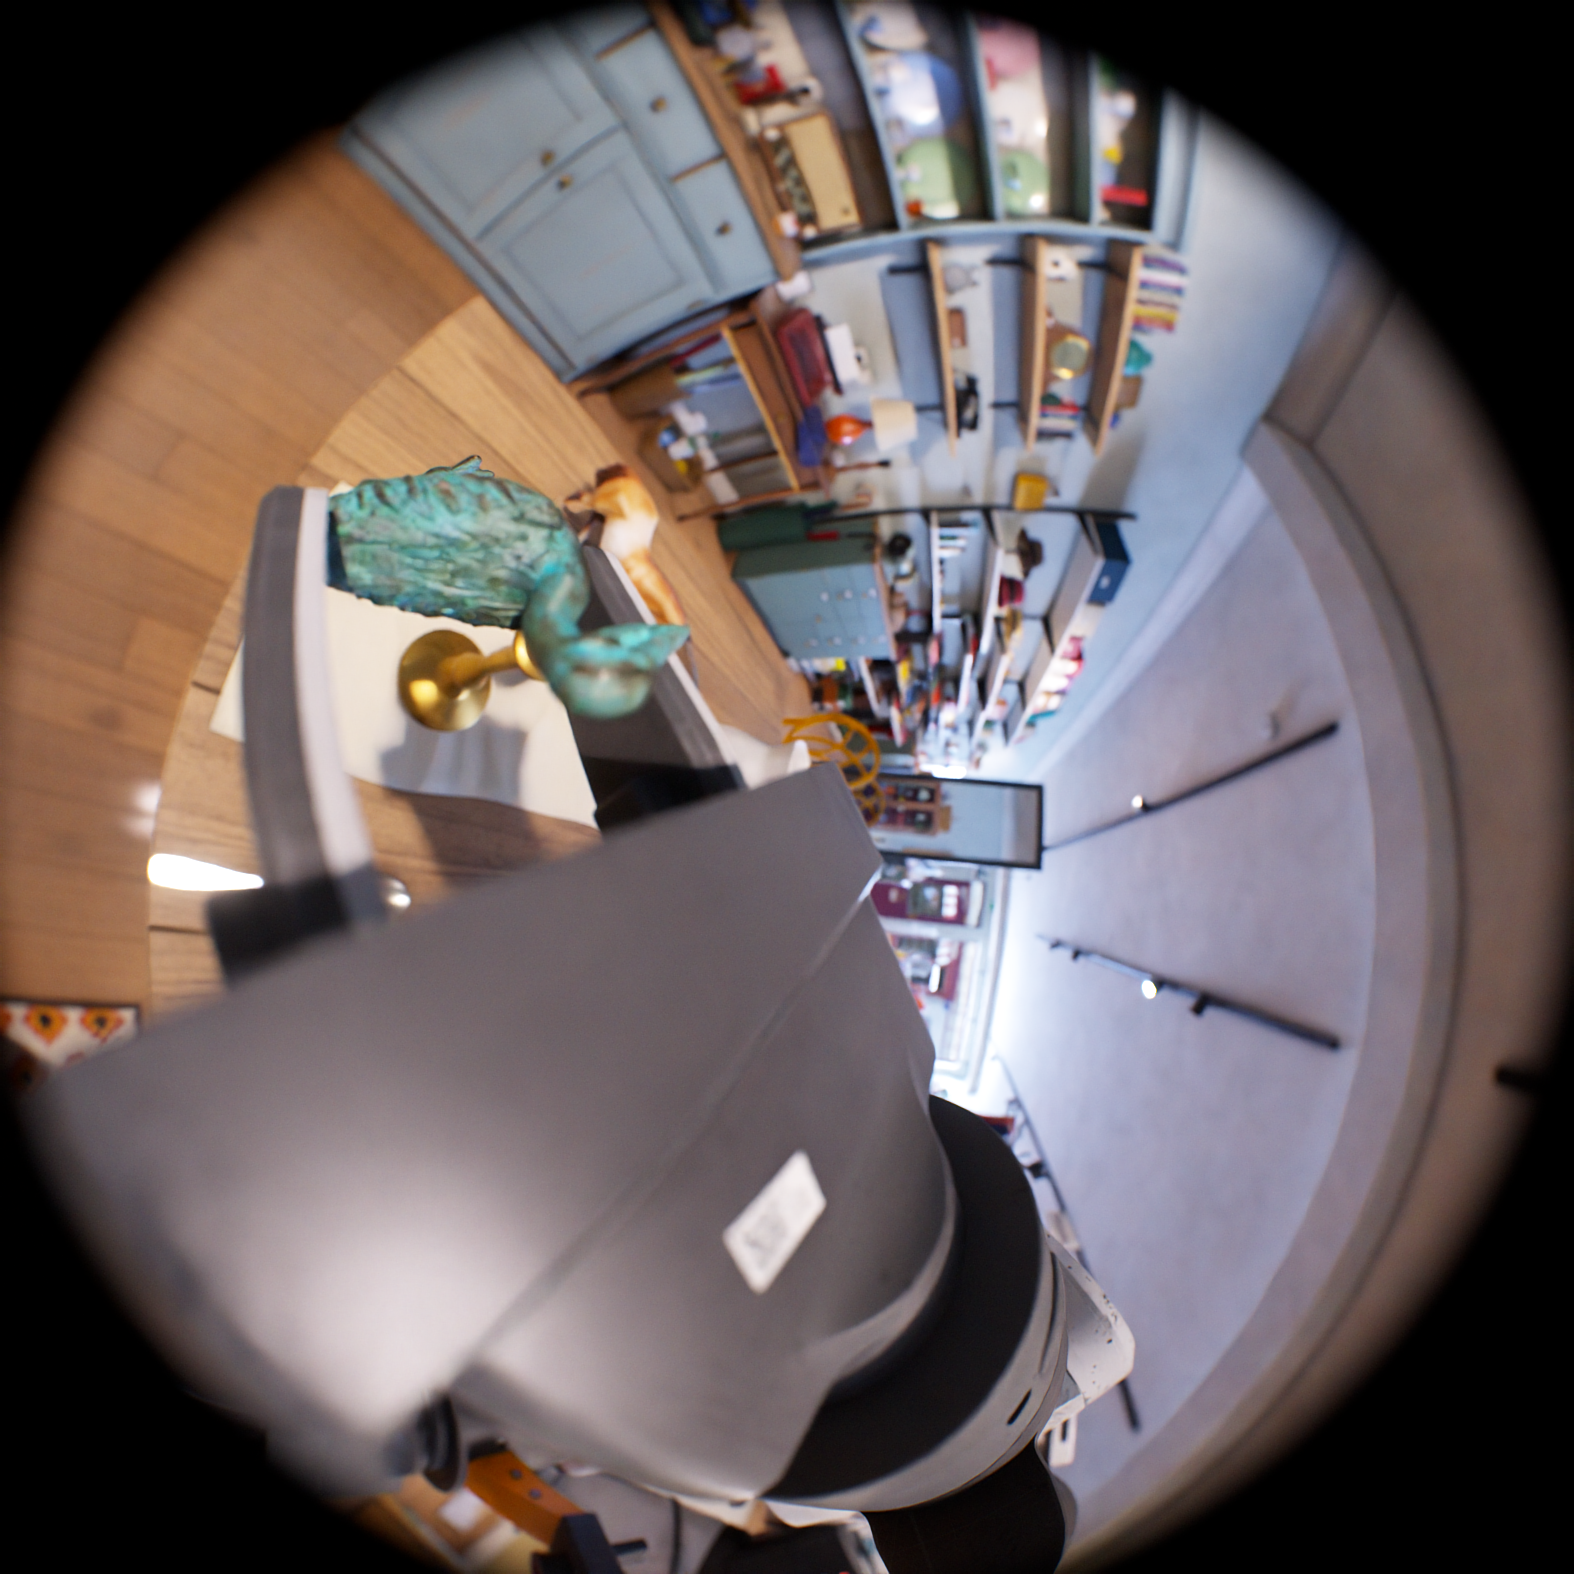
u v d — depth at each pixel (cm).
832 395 120.9
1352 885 59.9
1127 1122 172.0
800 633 257.1
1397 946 32.7
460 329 16.5
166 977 7.6
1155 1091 155.9
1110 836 294.7
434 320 41.4
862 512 186.3
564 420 31.3
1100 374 73.1
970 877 797.4
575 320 62.9
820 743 411.9
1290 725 94.2
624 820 6.3
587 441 35.2
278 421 25.0
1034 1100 349.6
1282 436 48.4
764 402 98.8
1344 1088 41.5
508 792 35.1
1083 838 359.7
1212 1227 68.3
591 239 39.4
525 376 24.8
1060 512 148.6
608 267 48.4
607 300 58.4
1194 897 165.3
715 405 130.2
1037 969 456.3
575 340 69.3
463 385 19.8
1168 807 203.1
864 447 145.3
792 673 320.1
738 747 46.2
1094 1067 243.0
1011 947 617.8
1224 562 118.8
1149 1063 172.0
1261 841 113.9
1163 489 110.1
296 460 32.6
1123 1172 152.7
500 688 33.0
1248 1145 73.8
